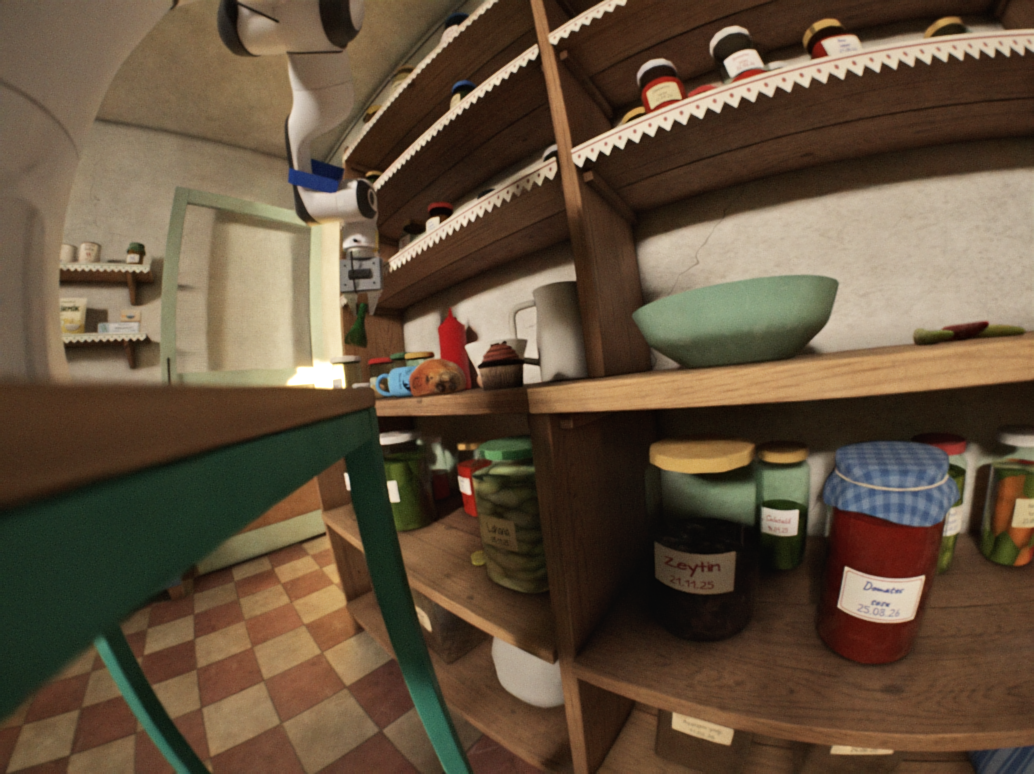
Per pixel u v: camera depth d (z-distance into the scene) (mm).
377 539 223
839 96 250
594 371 449
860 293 402
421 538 683
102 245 835
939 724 94
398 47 1108
